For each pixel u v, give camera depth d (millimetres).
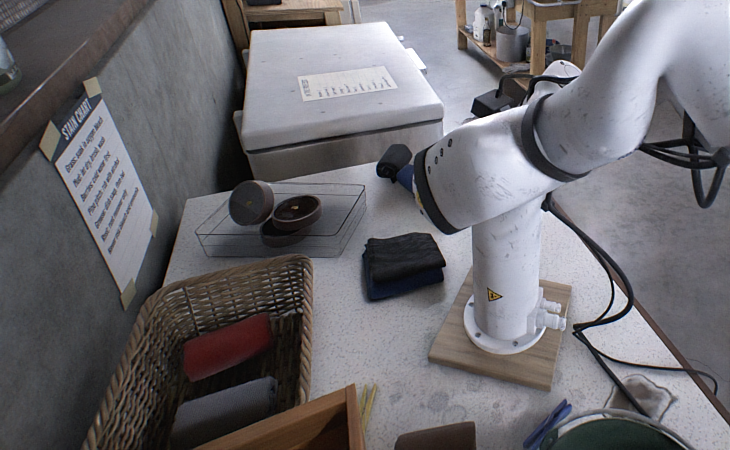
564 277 823
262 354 683
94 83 759
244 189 902
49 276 569
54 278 577
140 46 993
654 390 657
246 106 1434
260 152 1334
